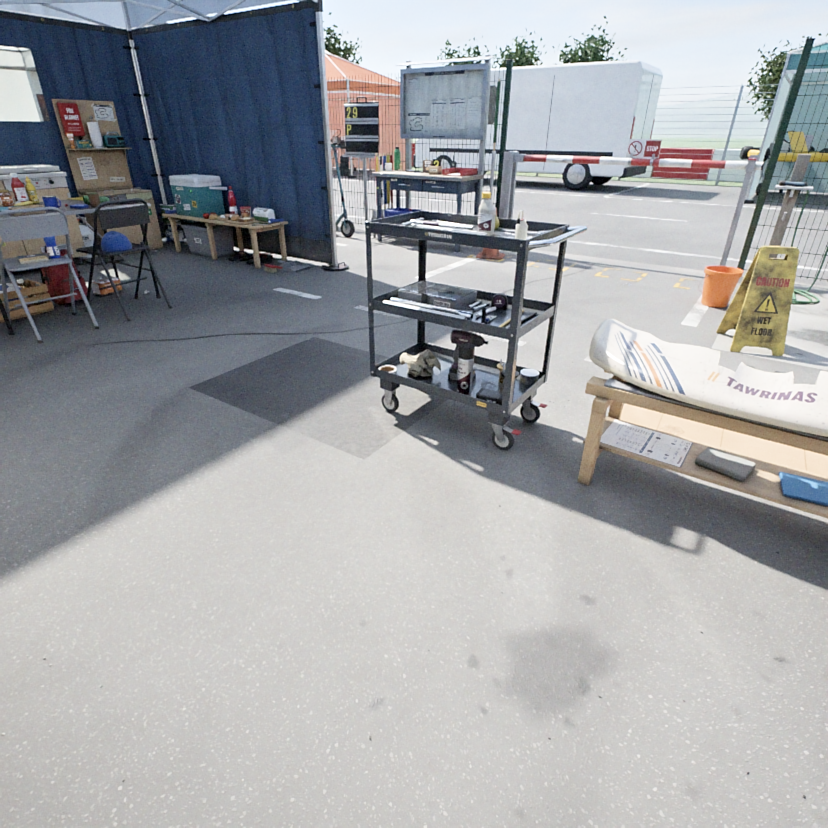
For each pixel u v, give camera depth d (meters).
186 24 5.020
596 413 1.863
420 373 2.382
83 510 1.859
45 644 1.375
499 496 1.942
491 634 1.409
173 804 1.050
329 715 1.211
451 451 2.213
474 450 2.221
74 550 1.682
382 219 2.171
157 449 2.216
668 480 2.036
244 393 2.691
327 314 3.856
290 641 1.386
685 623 1.443
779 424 1.529
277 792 1.070
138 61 5.603
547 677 1.298
